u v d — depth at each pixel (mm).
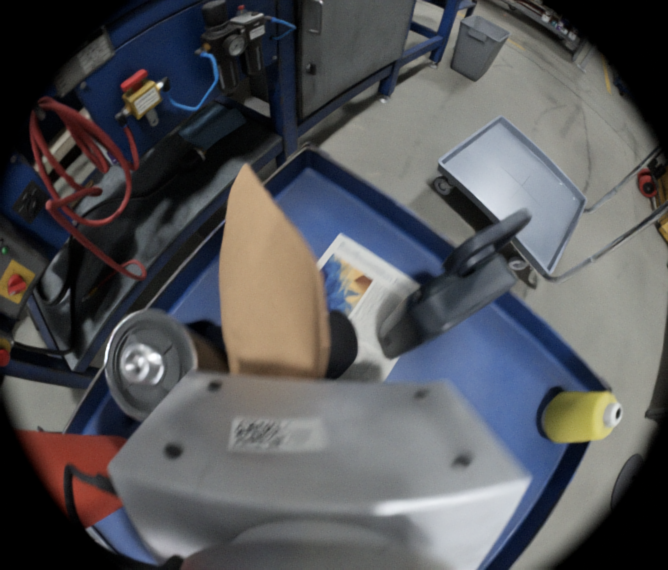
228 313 267
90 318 696
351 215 370
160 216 805
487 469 80
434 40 1258
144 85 374
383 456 91
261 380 142
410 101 1383
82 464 143
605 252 665
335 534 61
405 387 144
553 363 327
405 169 1226
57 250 438
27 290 359
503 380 318
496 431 299
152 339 195
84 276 732
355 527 65
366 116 1317
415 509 68
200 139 862
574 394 266
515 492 70
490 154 1107
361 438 101
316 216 366
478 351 328
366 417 116
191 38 400
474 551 75
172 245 812
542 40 2150
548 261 970
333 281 342
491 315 342
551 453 290
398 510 68
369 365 317
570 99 1686
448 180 1099
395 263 354
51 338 672
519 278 1109
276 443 94
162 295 291
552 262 942
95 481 78
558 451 290
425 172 1230
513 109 1476
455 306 199
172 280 292
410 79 1455
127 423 275
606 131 1632
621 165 1504
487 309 344
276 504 67
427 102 1393
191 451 83
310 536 59
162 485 65
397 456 91
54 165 295
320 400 128
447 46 1668
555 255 962
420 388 142
